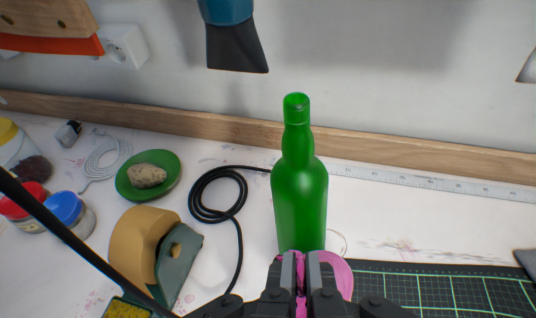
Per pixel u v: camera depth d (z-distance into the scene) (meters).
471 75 0.477
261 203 0.588
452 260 0.486
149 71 0.652
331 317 0.107
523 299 0.436
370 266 0.491
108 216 0.594
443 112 0.540
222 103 0.664
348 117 0.603
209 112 0.695
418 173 0.607
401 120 0.576
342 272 0.294
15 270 0.530
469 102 0.512
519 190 0.557
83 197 0.630
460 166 0.575
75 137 0.745
